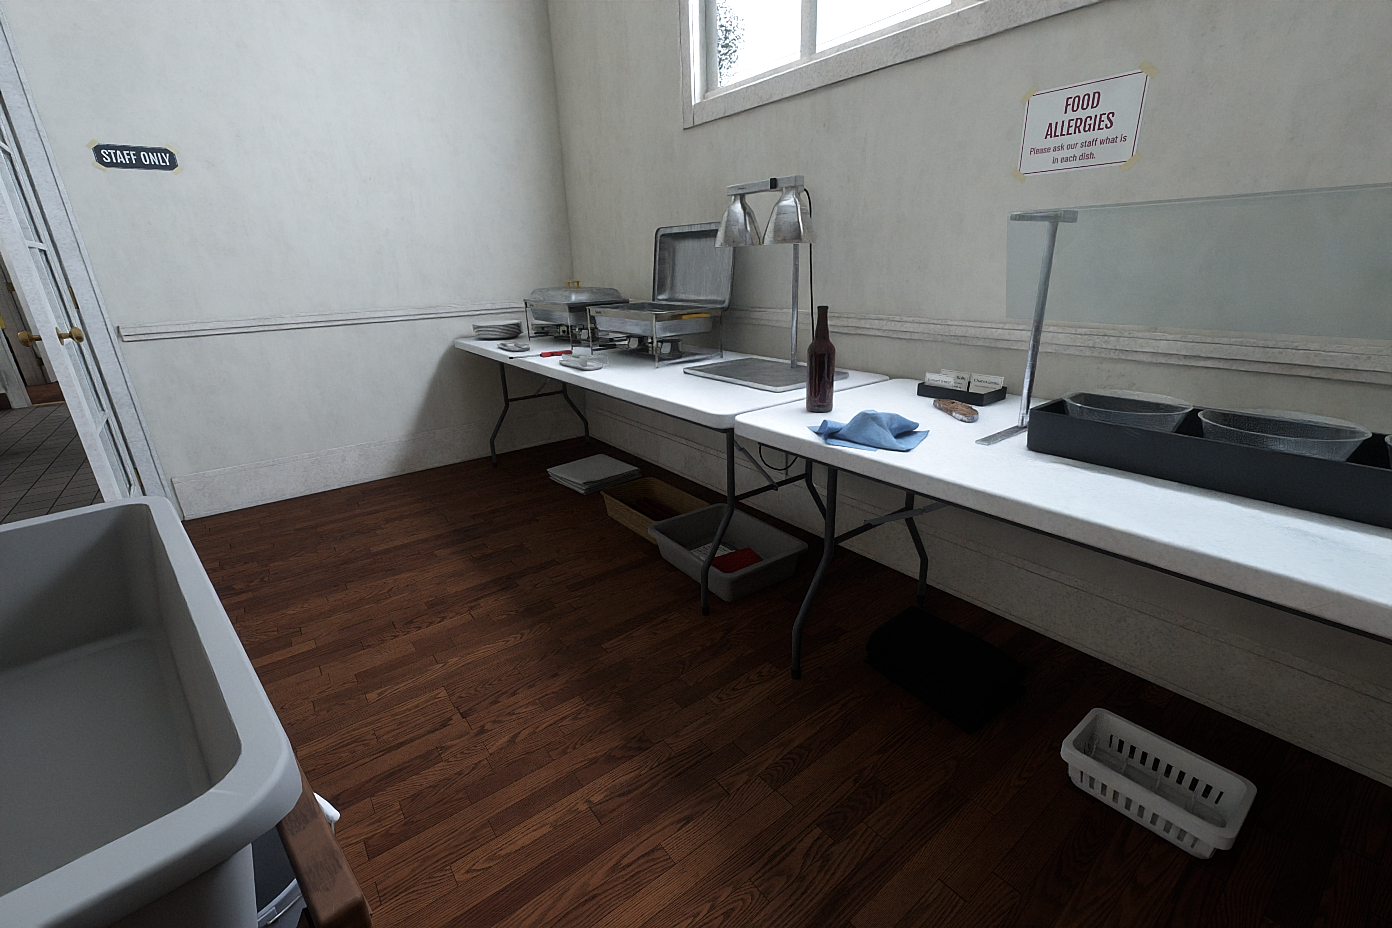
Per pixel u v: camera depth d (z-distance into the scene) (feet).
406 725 5.129
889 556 7.455
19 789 1.368
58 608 1.819
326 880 1.129
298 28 8.952
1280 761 4.524
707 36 8.313
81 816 1.295
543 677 5.674
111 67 7.915
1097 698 5.208
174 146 8.453
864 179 6.602
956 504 3.779
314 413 10.273
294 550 8.394
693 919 3.558
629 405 11.865
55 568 1.809
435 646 6.183
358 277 10.185
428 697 5.454
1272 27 3.955
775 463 8.816
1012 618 6.314
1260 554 2.613
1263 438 3.657
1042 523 3.194
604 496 9.142
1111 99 4.711
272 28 8.777
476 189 10.978
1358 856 3.810
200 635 1.207
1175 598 5.133
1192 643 5.071
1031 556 6.057
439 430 11.585
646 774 4.571
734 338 8.917
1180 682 5.208
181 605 1.384
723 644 6.082
